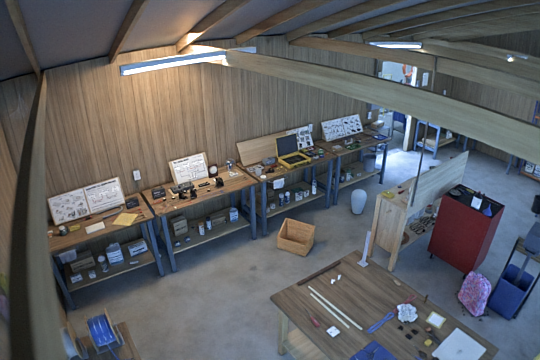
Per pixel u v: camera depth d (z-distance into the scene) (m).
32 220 0.588
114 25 2.374
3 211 2.179
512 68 3.298
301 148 5.074
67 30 2.115
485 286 3.049
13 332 0.329
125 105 3.552
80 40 2.462
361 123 5.920
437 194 3.841
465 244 3.544
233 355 3.019
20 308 0.364
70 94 3.145
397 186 3.997
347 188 5.810
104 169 3.696
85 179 3.602
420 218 4.416
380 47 3.223
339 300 2.601
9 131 2.890
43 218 0.743
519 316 3.065
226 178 4.287
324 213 5.154
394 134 8.159
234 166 4.395
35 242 0.550
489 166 6.522
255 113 4.586
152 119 3.805
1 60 2.157
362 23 4.127
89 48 2.792
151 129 3.847
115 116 3.535
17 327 0.336
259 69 2.450
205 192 4.013
